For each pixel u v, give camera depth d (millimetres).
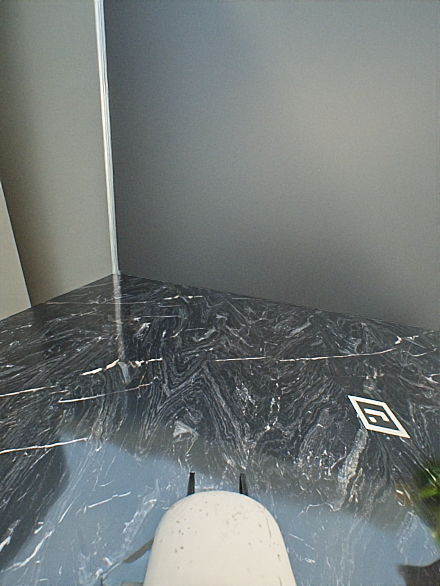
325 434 356
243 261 861
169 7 622
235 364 494
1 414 321
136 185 831
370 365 553
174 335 574
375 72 591
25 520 222
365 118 631
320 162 692
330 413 397
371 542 238
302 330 688
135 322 612
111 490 254
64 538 213
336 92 622
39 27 866
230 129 705
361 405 423
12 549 203
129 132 766
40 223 1209
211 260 885
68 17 835
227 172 754
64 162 1052
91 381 400
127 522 230
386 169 666
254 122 686
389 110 615
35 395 358
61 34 860
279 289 876
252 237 820
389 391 471
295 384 457
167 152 767
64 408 343
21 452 279
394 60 576
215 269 896
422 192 670
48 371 409
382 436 364
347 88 615
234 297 886
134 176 820
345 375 504
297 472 296
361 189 698
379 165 666
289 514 253
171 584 86
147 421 340
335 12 564
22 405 339
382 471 311
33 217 1204
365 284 805
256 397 411
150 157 784
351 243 762
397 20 548
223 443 322
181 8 618
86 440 302
